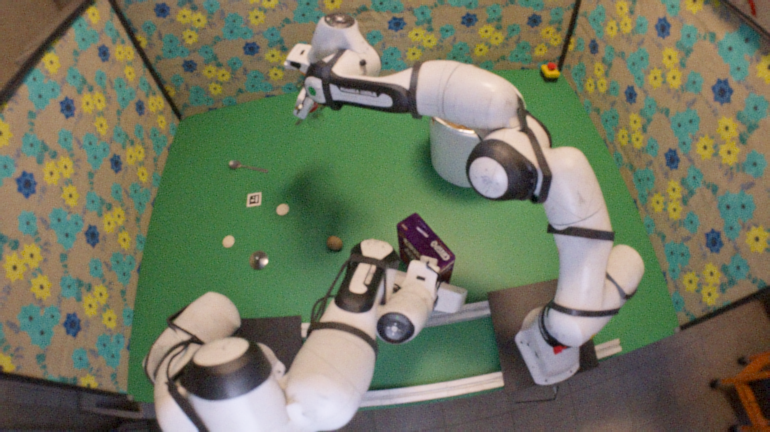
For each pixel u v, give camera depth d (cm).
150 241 118.2
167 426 33.2
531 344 83.5
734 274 64.1
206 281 108.6
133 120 114.7
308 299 103.9
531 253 106.0
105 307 88.9
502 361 85.9
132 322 101.3
